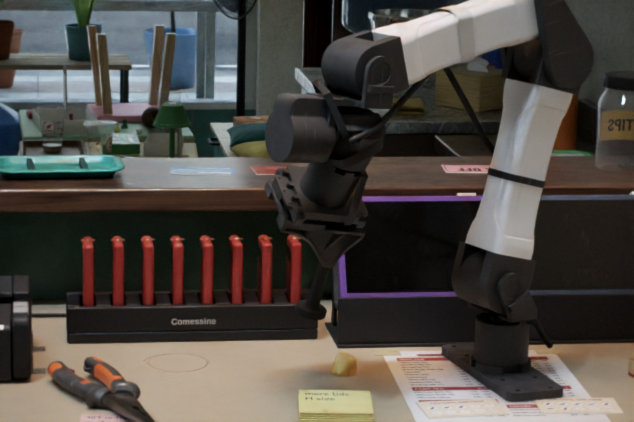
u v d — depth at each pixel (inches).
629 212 93.20
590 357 89.01
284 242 98.18
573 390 83.81
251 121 261.54
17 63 269.05
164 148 226.85
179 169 98.01
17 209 92.41
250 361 87.09
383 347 89.80
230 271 91.14
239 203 93.96
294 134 76.14
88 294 89.34
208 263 89.87
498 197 83.33
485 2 80.89
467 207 92.10
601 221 92.86
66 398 81.07
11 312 83.31
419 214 91.65
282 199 79.89
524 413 80.45
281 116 76.90
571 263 92.02
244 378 84.49
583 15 143.94
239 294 90.42
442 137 140.72
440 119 146.41
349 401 80.00
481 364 84.80
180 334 89.84
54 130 226.26
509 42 81.25
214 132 261.35
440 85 152.43
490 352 84.54
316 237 81.77
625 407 81.65
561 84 82.26
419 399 82.02
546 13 81.07
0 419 78.13
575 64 82.47
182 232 97.28
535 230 92.25
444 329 90.21
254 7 289.49
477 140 139.80
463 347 88.63
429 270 90.91
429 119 146.29
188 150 230.99
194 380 84.02
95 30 255.39
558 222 92.53
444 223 91.70
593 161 103.22
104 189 92.89
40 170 94.43
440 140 139.67
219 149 260.54
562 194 96.31
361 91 77.26
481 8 80.36
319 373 85.50
